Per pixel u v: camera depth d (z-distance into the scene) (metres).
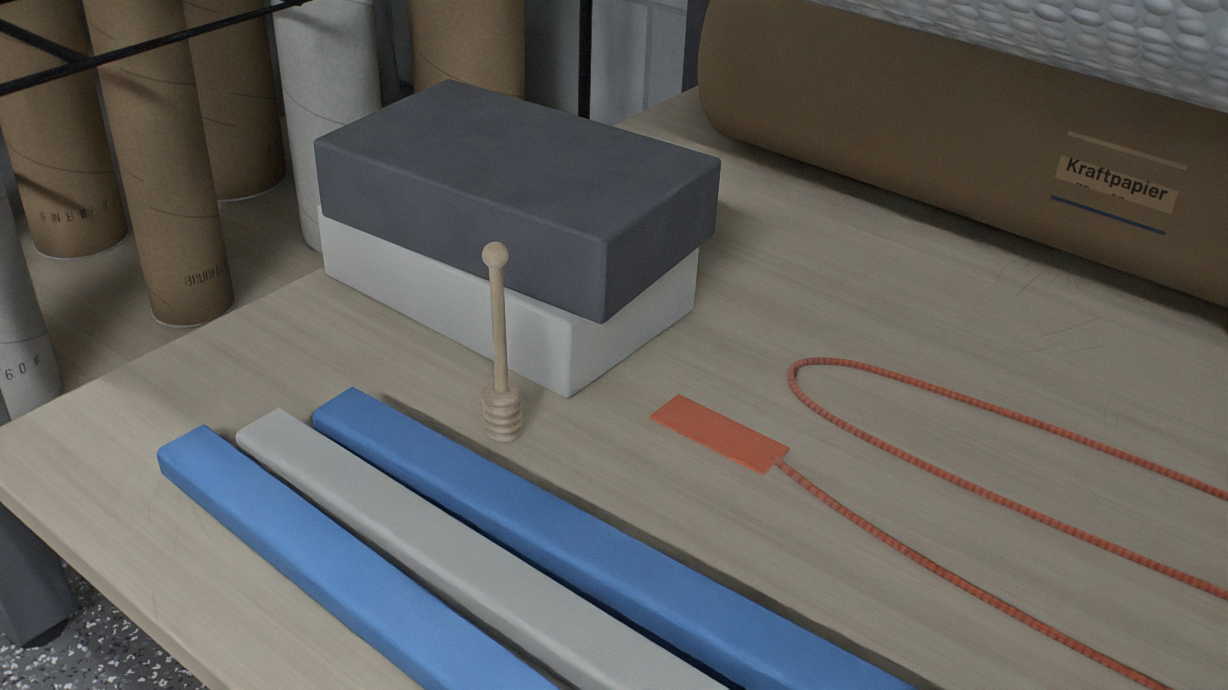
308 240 0.963
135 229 0.822
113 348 0.833
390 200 0.613
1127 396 0.618
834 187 0.822
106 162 0.926
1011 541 0.519
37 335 0.748
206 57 0.955
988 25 0.368
